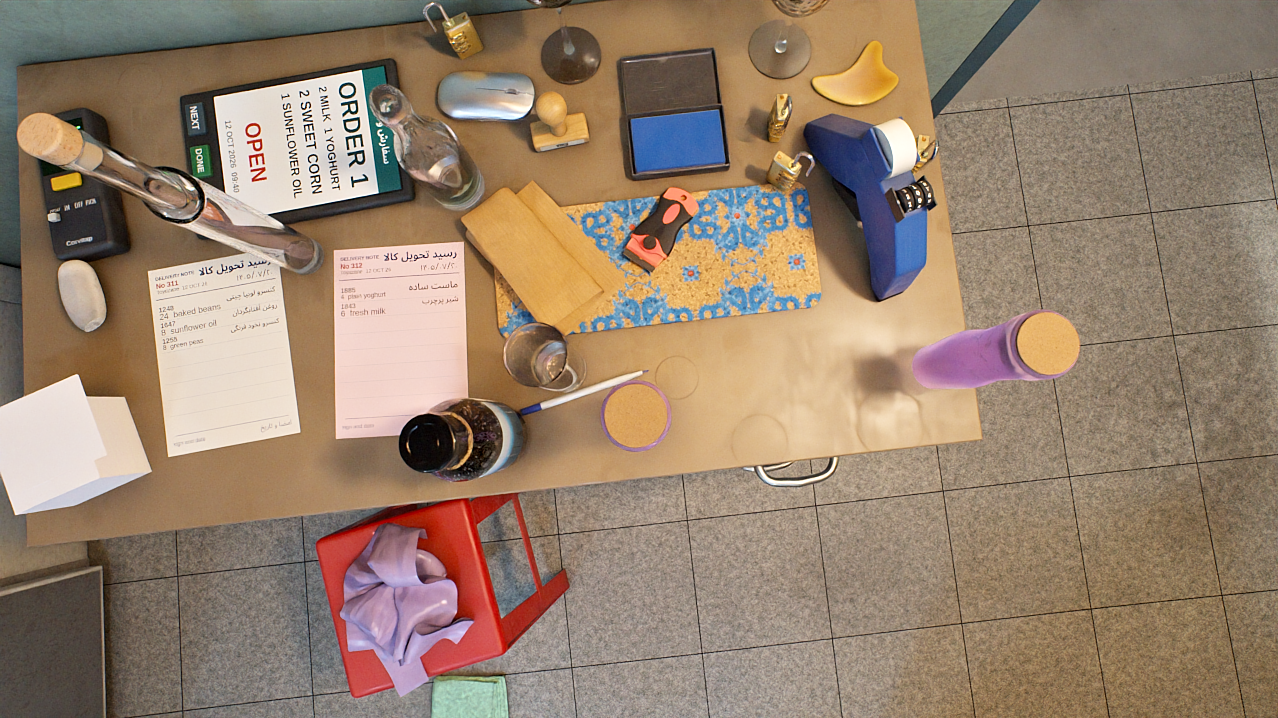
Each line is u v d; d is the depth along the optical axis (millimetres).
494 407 555
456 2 668
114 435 623
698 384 649
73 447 590
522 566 1370
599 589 1365
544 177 668
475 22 683
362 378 651
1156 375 1393
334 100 664
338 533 942
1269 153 1433
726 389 648
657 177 662
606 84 676
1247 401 1387
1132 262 1415
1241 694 1336
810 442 643
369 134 660
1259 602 1351
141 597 1371
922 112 671
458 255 661
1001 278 1414
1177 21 1461
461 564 930
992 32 837
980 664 1345
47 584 1224
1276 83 1447
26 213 670
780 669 1348
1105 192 1429
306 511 641
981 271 1416
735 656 1351
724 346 652
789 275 652
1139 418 1386
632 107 671
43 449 590
